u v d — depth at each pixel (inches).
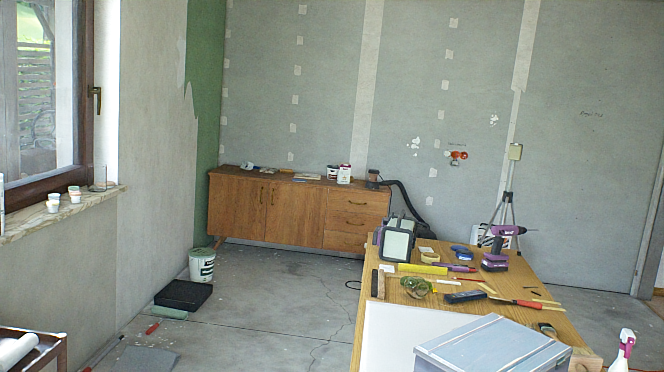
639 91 171.57
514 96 175.90
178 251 161.80
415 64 177.24
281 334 134.51
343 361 124.89
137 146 126.57
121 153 119.15
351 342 133.93
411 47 176.33
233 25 181.03
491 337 66.47
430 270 101.54
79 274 107.55
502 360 61.20
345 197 171.84
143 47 123.80
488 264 105.60
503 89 175.84
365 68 179.17
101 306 118.12
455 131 180.10
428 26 174.49
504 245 175.54
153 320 135.26
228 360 120.68
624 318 164.38
